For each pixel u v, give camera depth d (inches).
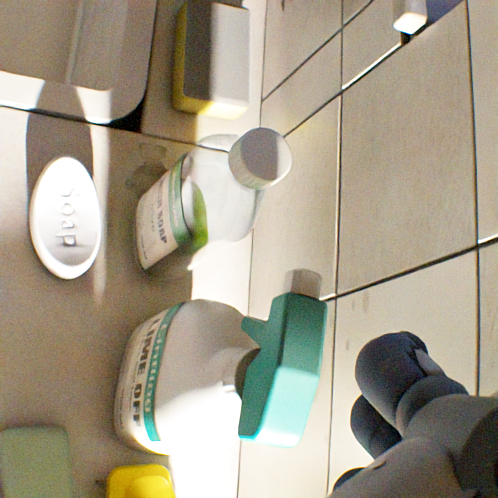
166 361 19.96
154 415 19.97
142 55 27.12
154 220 23.29
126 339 24.94
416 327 17.56
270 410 15.40
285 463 22.38
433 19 19.23
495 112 16.05
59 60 36.48
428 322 17.16
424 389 5.29
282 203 25.49
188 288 26.13
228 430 18.59
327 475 20.12
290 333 15.68
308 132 24.50
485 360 15.17
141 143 26.63
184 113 27.50
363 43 22.00
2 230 24.17
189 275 26.24
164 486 21.38
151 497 20.98
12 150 24.85
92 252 23.95
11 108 25.19
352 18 23.00
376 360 5.71
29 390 23.40
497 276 15.26
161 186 22.91
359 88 21.88
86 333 24.49
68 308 24.44
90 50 32.85
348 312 20.50
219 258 26.79
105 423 24.07
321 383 21.23
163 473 22.98
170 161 26.89
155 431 19.97
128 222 25.84
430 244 17.60
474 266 15.99
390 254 19.10
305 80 25.36
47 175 23.89
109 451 23.91
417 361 5.56
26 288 24.07
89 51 33.04
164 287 25.82
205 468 24.96
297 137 25.21
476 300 15.80
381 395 5.56
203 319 19.64
